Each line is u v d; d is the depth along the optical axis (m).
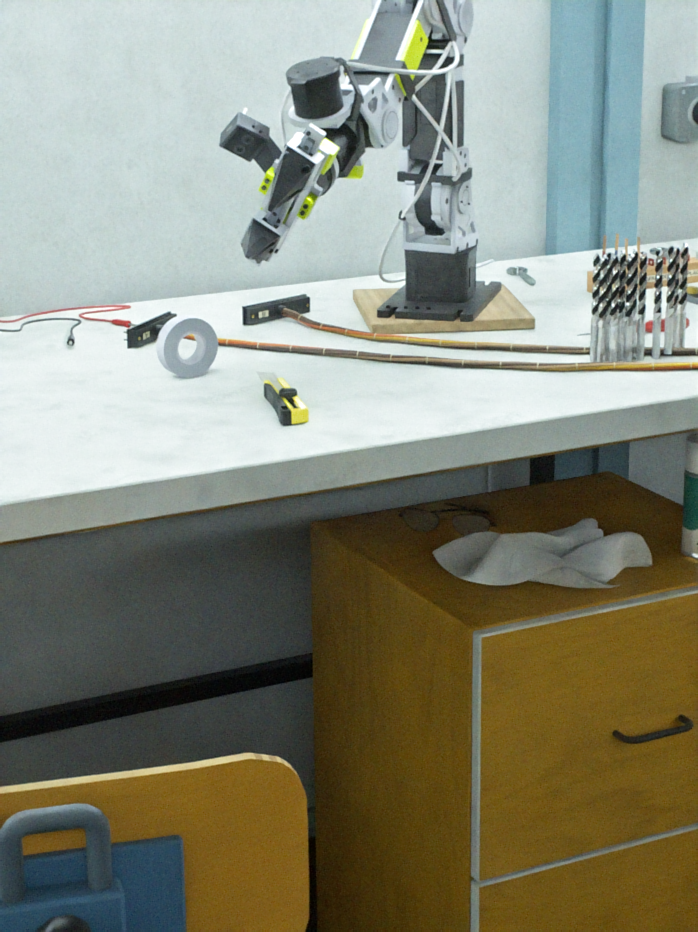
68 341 2.406
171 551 2.819
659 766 2.348
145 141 2.634
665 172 3.032
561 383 2.203
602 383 2.200
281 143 2.725
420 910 2.419
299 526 2.904
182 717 2.901
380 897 2.526
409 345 2.389
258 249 2.115
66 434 2.029
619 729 2.304
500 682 2.205
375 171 2.803
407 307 2.472
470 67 2.828
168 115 2.639
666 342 2.306
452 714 2.261
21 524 1.825
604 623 2.251
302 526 2.907
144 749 2.887
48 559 2.734
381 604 2.394
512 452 2.055
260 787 1.280
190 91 2.644
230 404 2.135
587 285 2.671
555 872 2.318
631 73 2.917
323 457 1.953
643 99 2.977
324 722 2.612
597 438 2.100
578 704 2.265
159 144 2.644
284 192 2.059
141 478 1.878
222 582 2.871
